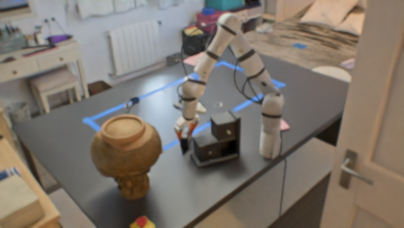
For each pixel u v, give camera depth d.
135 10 4.126
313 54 3.394
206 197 1.527
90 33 3.858
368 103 1.181
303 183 2.395
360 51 1.134
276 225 2.381
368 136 1.228
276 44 3.658
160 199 1.525
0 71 2.992
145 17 4.254
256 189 2.359
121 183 1.476
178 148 1.837
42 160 1.784
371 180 1.227
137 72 4.471
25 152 2.146
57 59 3.286
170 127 2.011
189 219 1.424
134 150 1.346
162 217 1.437
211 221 2.134
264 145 1.720
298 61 3.260
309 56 3.354
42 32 3.513
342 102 2.198
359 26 3.747
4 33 3.152
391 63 1.076
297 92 2.329
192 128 1.792
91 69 4.030
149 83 2.511
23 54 3.133
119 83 4.341
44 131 2.014
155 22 4.249
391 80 1.103
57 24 3.583
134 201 1.519
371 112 1.186
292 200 2.263
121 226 1.403
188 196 1.535
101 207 1.495
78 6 3.757
